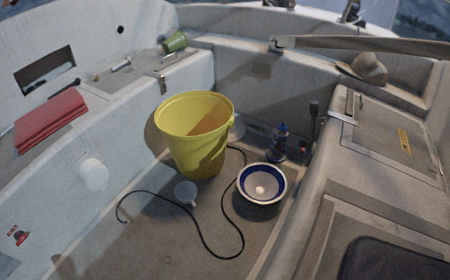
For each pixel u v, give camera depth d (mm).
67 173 509
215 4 1006
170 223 686
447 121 434
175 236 651
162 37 1069
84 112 569
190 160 720
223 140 725
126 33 908
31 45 502
